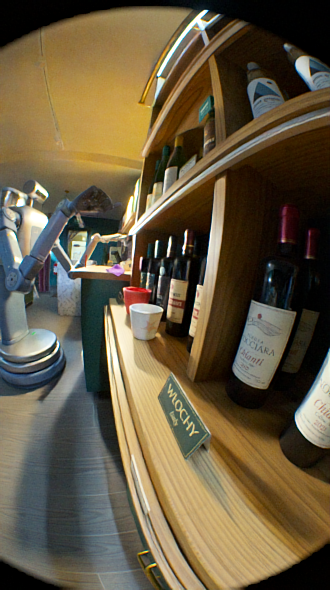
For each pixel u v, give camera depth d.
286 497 0.051
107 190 2.819
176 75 0.299
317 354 0.251
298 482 0.061
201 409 0.192
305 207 0.222
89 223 4.812
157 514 0.078
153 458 0.121
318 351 0.250
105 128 1.125
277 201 0.213
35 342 1.078
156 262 0.606
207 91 0.224
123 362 0.292
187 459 0.120
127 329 0.447
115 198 3.240
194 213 0.454
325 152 0.072
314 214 0.229
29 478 0.350
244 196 0.188
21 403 0.762
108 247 5.242
